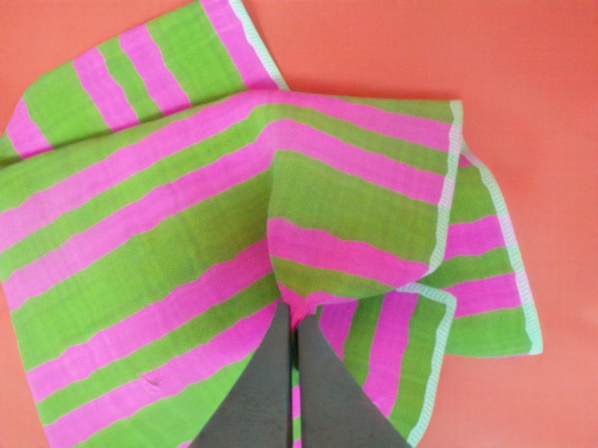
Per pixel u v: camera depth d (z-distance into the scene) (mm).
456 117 182
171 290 169
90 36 204
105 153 179
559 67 199
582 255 196
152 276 170
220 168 180
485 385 195
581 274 196
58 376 181
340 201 161
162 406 178
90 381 178
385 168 171
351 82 200
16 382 200
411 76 200
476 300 172
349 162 167
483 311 172
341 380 118
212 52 195
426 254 163
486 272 171
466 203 173
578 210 196
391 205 167
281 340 135
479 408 195
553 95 198
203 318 168
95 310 176
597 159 197
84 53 194
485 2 200
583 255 196
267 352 130
